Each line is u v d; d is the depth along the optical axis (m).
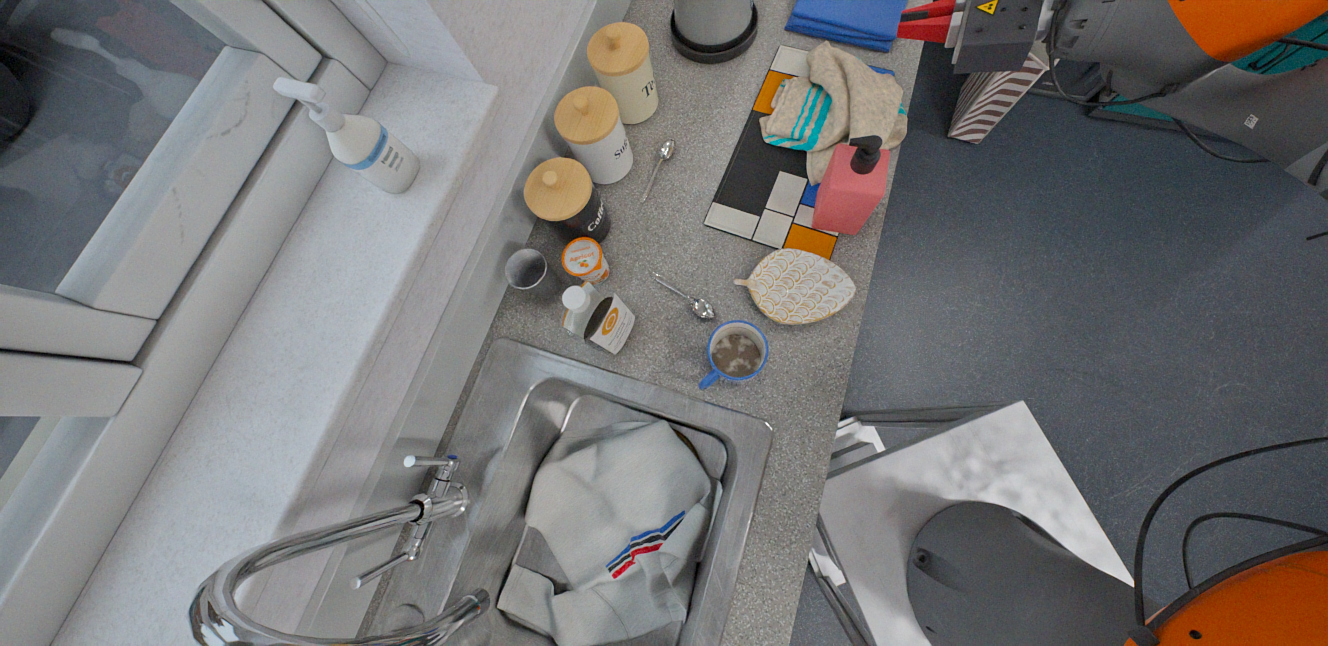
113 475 0.432
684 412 0.627
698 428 0.777
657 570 0.688
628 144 0.714
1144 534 0.347
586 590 0.707
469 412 0.658
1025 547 0.488
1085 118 1.670
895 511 0.611
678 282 0.685
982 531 0.537
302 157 0.518
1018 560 0.471
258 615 0.463
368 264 0.505
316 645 0.279
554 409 0.760
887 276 1.580
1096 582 0.412
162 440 0.462
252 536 0.432
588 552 0.742
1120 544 1.290
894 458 0.630
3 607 0.386
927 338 1.506
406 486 0.609
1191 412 1.365
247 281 0.498
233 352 0.491
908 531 0.603
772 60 0.783
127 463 0.440
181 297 0.453
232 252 0.477
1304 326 1.399
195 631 0.272
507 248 0.685
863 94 0.669
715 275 0.682
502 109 0.611
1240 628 0.249
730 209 0.706
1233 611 0.258
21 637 0.401
